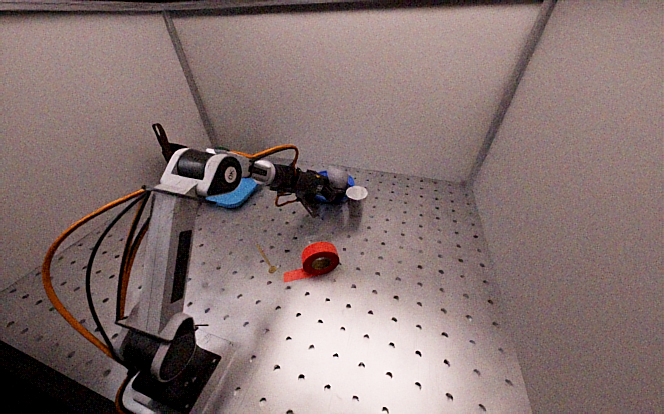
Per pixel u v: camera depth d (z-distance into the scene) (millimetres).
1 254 568
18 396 1087
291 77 837
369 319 502
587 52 404
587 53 403
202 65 914
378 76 749
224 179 355
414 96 753
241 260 633
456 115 750
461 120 755
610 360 275
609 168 322
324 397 402
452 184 881
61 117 626
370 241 673
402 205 794
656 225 254
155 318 327
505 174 620
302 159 1050
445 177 894
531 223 472
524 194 515
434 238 676
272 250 657
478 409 385
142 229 359
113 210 784
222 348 458
